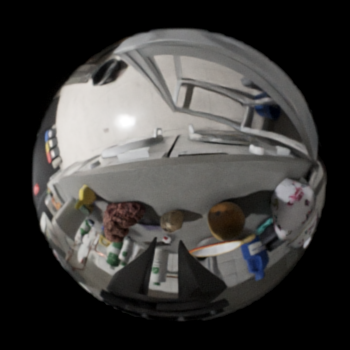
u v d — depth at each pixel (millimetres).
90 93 512
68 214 156
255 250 251
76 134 825
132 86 609
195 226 222
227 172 132
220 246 304
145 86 627
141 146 400
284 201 105
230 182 142
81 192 149
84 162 781
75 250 256
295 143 186
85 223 312
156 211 191
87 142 931
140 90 649
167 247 357
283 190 120
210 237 262
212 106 734
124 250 280
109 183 156
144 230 257
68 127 704
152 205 180
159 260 319
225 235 108
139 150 250
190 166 130
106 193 174
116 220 146
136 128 883
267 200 169
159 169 135
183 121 842
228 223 108
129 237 312
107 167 164
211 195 158
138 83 596
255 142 324
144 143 406
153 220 214
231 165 125
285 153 208
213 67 462
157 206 181
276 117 477
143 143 403
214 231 122
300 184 76
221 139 334
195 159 140
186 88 649
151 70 111
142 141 401
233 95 543
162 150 325
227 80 536
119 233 150
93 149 1001
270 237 161
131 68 453
